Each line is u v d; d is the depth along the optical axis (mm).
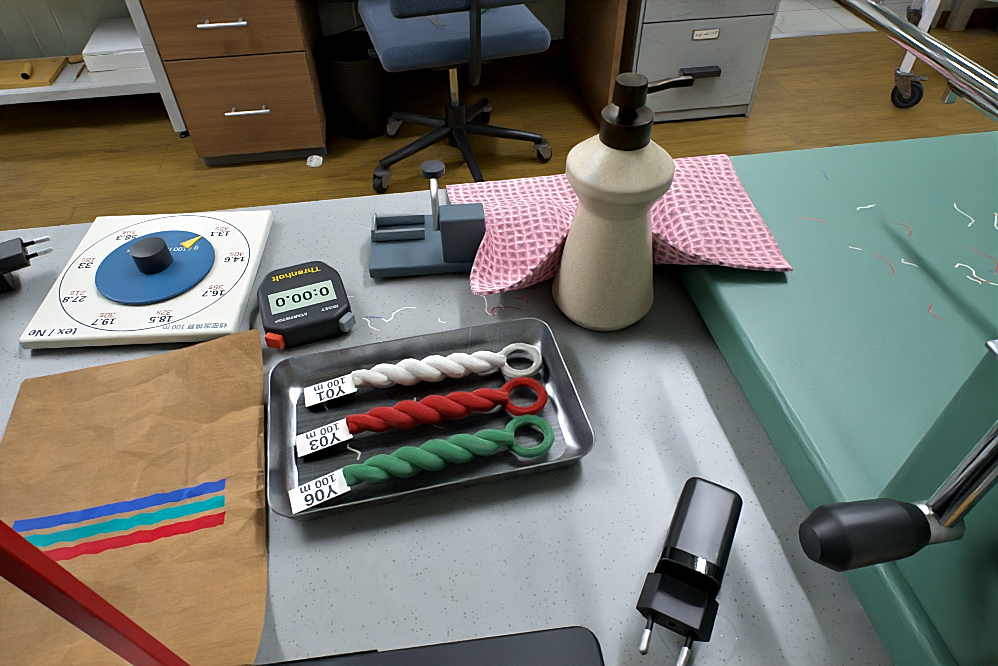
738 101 2315
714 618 312
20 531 370
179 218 565
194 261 517
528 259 520
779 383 387
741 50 2185
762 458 404
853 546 232
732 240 479
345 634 332
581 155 408
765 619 336
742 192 522
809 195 525
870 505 242
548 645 297
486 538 368
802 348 407
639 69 2175
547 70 2662
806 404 376
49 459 406
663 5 2041
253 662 297
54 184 2097
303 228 576
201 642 318
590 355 466
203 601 342
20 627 333
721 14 2090
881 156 566
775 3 2093
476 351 465
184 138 2298
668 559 312
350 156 2202
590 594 345
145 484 393
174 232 544
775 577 351
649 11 2047
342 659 294
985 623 255
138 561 359
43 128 2358
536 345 467
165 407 434
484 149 2227
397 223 555
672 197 510
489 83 2582
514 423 410
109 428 422
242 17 1840
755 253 469
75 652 320
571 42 2547
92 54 2139
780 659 322
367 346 448
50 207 2007
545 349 461
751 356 406
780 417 379
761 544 364
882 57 2721
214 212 571
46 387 447
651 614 313
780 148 2214
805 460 358
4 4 2316
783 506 381
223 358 459
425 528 373
